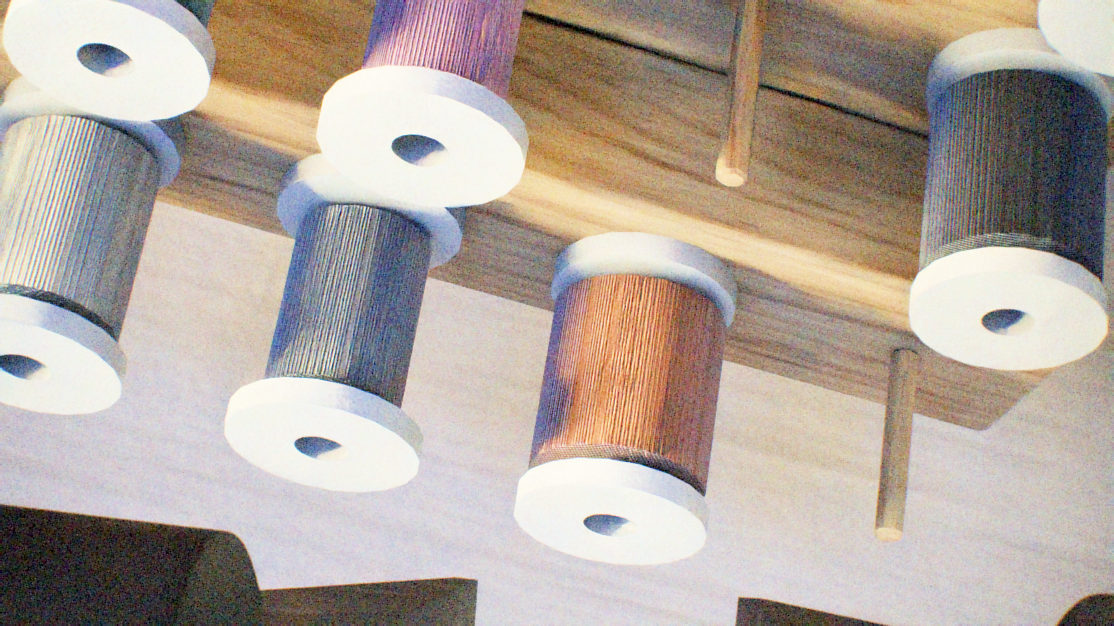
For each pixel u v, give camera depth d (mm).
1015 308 343
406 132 329
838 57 371
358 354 349
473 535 419
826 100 381
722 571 429
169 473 408
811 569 434
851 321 381
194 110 358
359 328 351
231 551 81
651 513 353
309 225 363
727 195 368
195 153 369
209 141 365
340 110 327
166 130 358
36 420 405
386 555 412
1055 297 339
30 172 347
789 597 430
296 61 357
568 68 370
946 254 346
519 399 433
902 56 367
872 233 372
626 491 348
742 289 378
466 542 418
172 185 378
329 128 331
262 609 86
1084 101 353
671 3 365
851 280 370
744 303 382
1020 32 355
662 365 358
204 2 326
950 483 450
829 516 440
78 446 405
